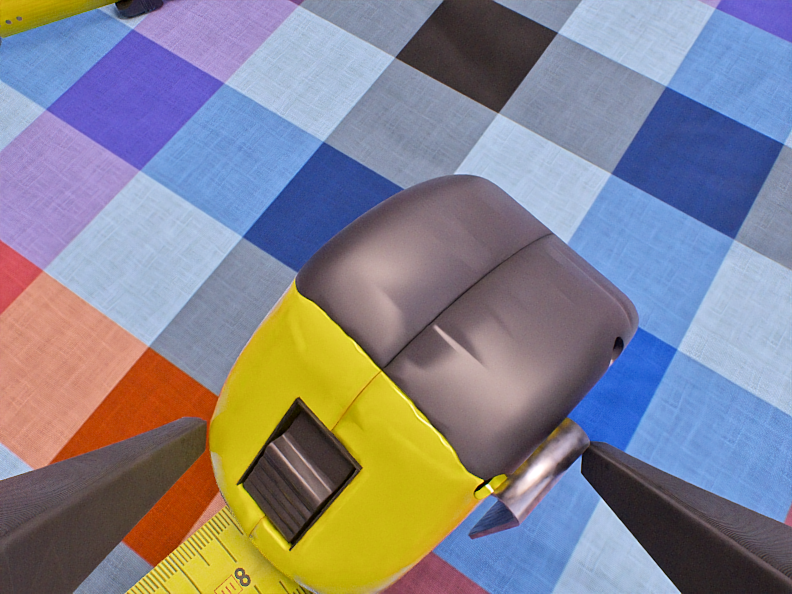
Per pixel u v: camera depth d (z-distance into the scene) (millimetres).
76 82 276
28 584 56
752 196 257
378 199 255
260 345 96
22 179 257
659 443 219
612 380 227
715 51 285
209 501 211
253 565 142
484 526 124
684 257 246
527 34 288
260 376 96
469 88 276
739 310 238
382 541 89
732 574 62
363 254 89
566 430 104
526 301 89
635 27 290
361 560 92
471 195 101
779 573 56
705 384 227
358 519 90
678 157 263
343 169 260
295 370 90
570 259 103
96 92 274
